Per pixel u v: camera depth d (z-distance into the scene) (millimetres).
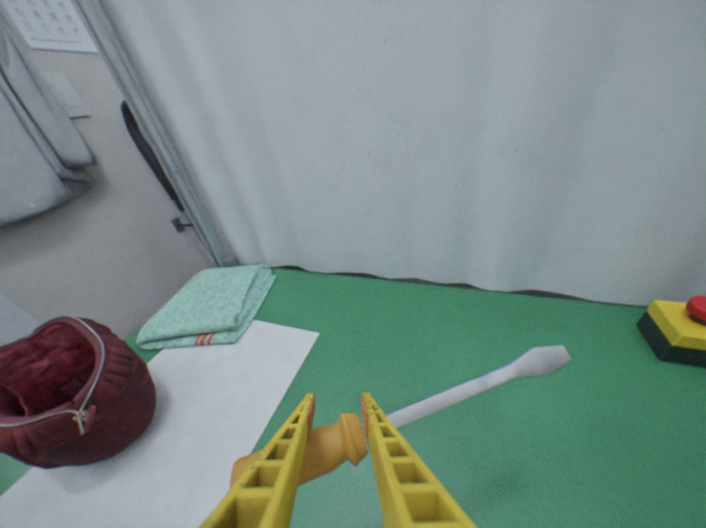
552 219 414
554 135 346
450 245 494
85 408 282
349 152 463
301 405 134
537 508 255
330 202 535
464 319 461
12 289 742
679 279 394
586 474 270
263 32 391
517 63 319
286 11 372
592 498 255
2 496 334
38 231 779
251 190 585
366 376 398
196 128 539
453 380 373
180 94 506
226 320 491
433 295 523
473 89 351
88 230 886
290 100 437
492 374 158
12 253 736
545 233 429
